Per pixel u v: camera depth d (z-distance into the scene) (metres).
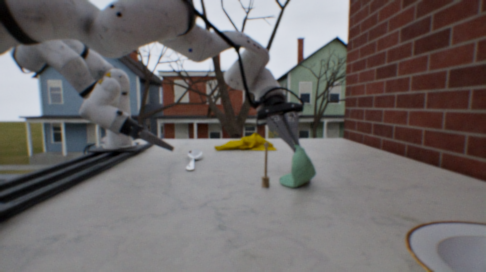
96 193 0.652
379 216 0.518
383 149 1.362
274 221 0.497
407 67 1.169
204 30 0.683
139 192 0.660
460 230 0.380
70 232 0.452
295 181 0.684
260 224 0.484
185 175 0.821
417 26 1.105
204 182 0.747
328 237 0.436
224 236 0.440
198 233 0.450
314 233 0.450
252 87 0.829
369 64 1.499
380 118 1.388
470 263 0.349
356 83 1.662
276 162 1.009
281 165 0.959
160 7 0.536
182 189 0.685
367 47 1.521
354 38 1.685
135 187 0.700
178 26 0.565
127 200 0.605
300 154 0.667
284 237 0.436
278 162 1.009
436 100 1.002
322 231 0.457
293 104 0.765
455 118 0.917
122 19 0.491
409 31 1.155
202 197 0.626
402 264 0.362
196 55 0.689
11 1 0.446
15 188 0.625
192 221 0.496
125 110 1.145
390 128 1.299
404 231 0.457
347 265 0.360
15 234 0.447
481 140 0.823
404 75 1.190
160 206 0.569
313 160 1.045
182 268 0.353
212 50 0.694
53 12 0.479
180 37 0.642
